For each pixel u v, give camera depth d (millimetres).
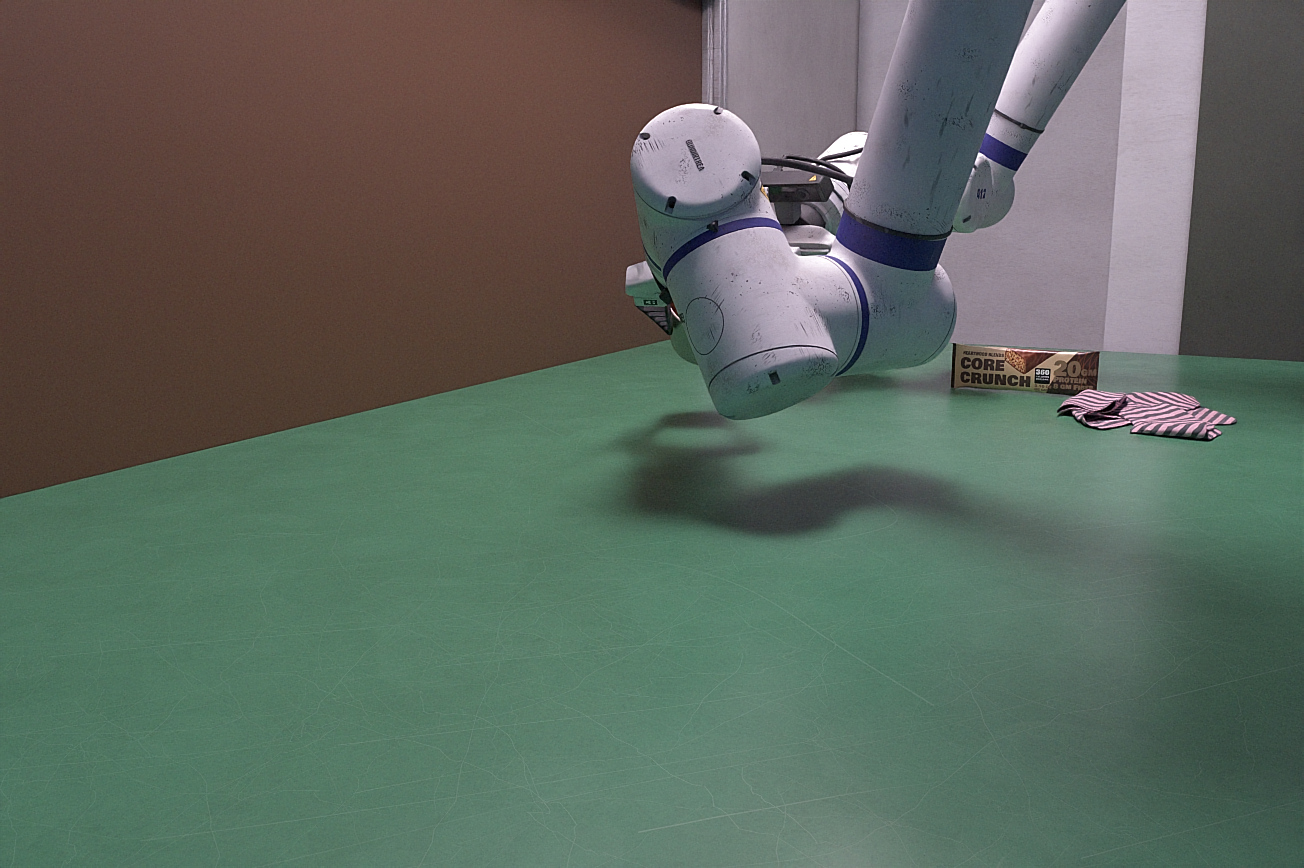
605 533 755
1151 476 918
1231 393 1365
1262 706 478
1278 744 442
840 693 498
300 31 1098
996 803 401
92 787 411
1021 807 398
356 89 1182
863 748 445
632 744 449
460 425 1155
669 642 559
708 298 767
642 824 389
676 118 789
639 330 1873
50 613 596
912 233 800
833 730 461
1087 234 2878
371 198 1221
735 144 780
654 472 938
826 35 2790
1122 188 1900
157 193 960
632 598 625
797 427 1141
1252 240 1812
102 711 476
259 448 1039
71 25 866
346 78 1166
